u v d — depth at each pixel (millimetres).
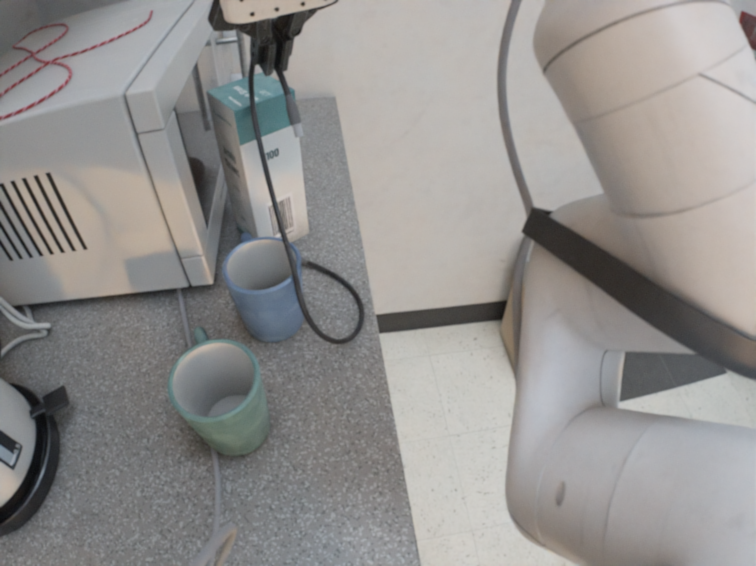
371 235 1295
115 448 408
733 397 1419
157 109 364
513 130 1088
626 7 113
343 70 922
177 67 417
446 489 1259
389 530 369
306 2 303
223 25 300
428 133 1070
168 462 403
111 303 535
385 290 1480
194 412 399
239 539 359
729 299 139
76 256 469
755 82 112
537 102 1032
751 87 112
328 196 677
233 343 390
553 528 187
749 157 117
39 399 414
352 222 637
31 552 324
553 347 218
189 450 413
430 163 1137
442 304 1576
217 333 508
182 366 379
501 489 1254
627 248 174
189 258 502
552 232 213
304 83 932
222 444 382
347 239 614
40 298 507
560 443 201
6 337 492
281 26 338
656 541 138
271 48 340
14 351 478
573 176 1221
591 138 155
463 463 1312
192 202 468
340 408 449
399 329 1638
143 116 366
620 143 142
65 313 522
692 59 111
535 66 958
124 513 365
